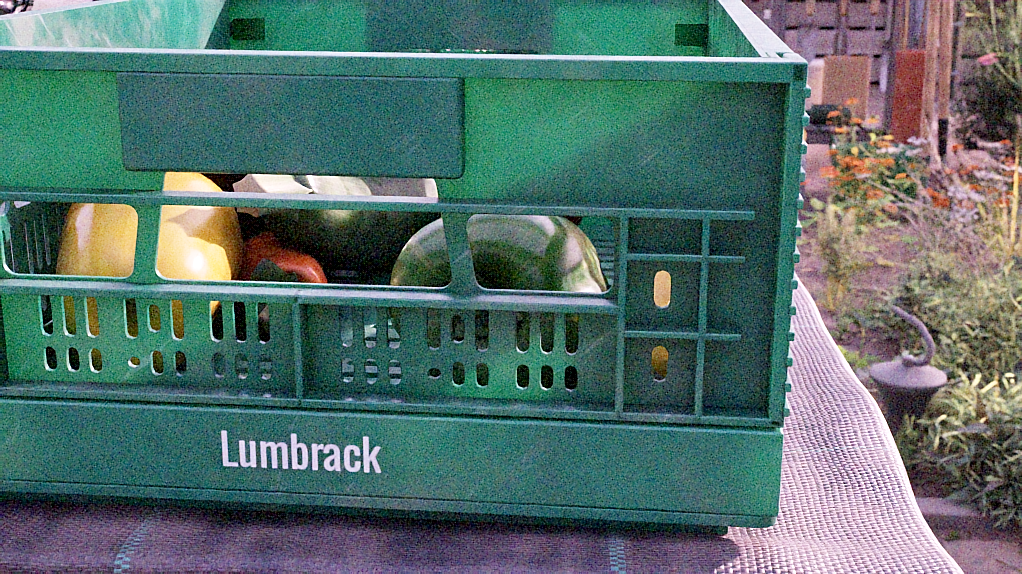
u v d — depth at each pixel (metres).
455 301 0.395
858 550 0.407
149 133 0.391
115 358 0.422
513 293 0.402
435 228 0.470
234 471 0.418
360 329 0.410
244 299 0.402
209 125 0.388
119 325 0.419
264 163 0.390
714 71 0.369
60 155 0.405
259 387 0.419
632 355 0.403
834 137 4.166
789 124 0.370
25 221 0.522
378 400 0.409
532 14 0.751
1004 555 2.070
